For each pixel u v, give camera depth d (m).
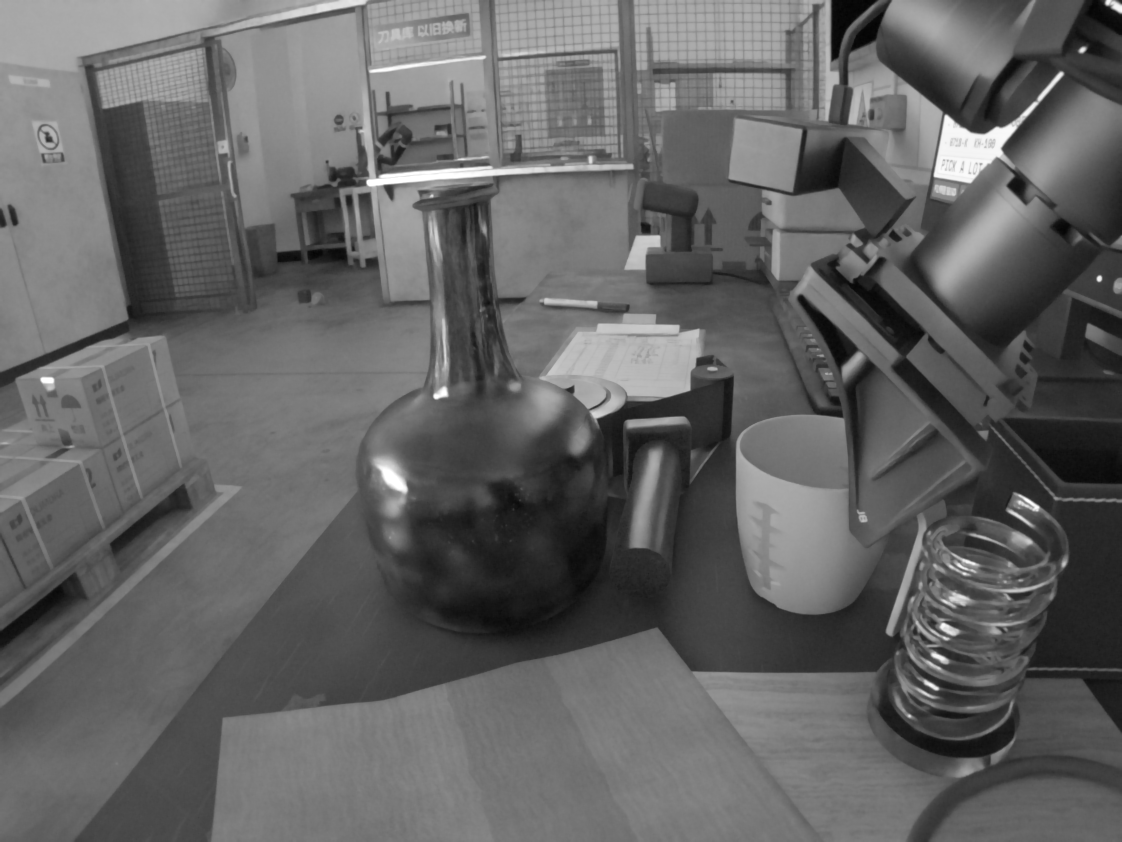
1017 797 0.211
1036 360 0.659
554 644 0.322
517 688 0.285
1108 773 0.209
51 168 3.901
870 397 0.260
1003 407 0.227
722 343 0.770
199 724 0.269
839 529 0.295
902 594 0.290
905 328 0.254
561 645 0.321
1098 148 0.185
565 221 4.444
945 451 0.245
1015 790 0.214
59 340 4.080
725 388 0.501
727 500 0.442
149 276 5.207
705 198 1.280
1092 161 0.187
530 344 0.799
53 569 1.529
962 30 0.205
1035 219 0.205
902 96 1.391
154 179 4.740
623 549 0.324
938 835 0.203
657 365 0.694
